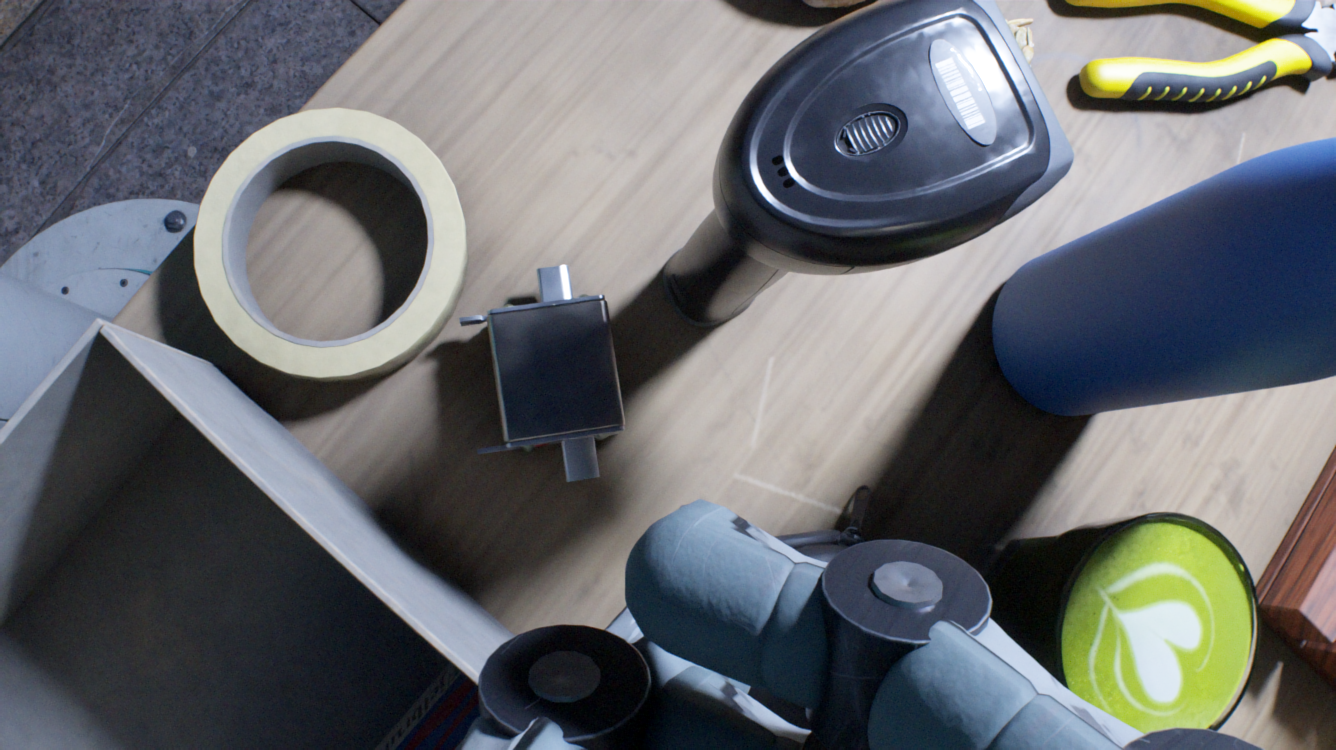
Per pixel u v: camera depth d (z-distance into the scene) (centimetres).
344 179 39.0
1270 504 43.3
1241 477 43.2
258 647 36.2
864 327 41.3
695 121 41.3
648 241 40.4
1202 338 28.3
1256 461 43.4
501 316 36.3
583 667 9.3
